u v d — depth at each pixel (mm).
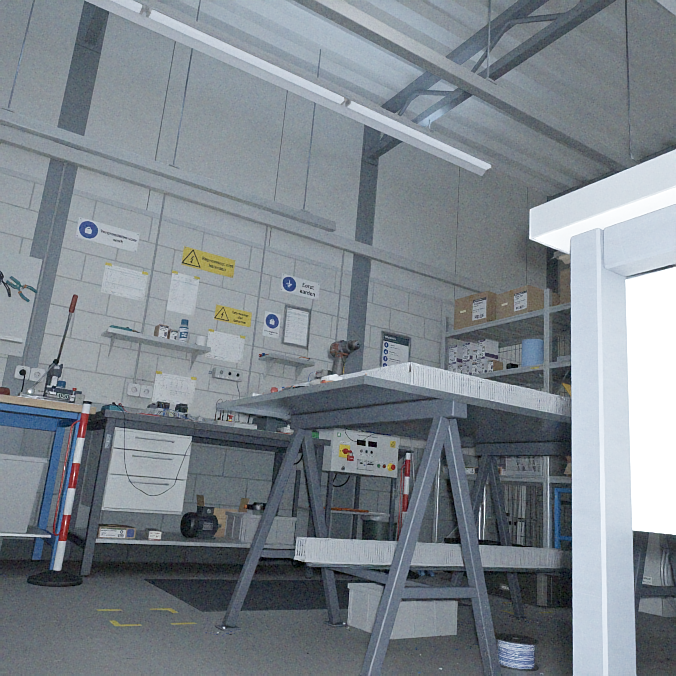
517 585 3351
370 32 2795
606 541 638
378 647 1778
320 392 2195
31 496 3502
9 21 4389
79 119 4532
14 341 4011
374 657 1766
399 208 6024
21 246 4195
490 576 4162
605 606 623
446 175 6434
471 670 2202
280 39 5195
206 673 1904
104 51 4720
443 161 6444
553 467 4727
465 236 6437
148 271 4625
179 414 4188
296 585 3800
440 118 6056
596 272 708
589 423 677
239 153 5192
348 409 2514
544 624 3227
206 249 4898
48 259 4266
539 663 2389
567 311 4926
